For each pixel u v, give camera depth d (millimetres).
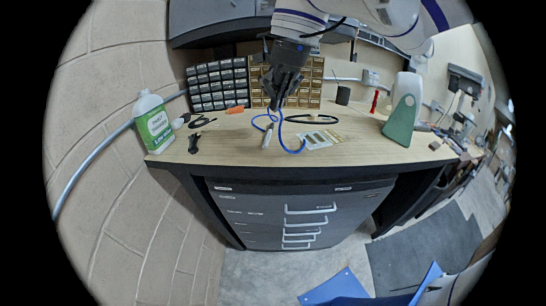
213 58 660
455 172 514
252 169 298
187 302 280
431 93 665
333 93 797
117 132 192
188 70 459
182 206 519
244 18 302
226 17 290
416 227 867
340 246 944
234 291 629
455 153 312
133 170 266
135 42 173
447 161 299
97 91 99
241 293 623
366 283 603
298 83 306
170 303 185
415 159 299
